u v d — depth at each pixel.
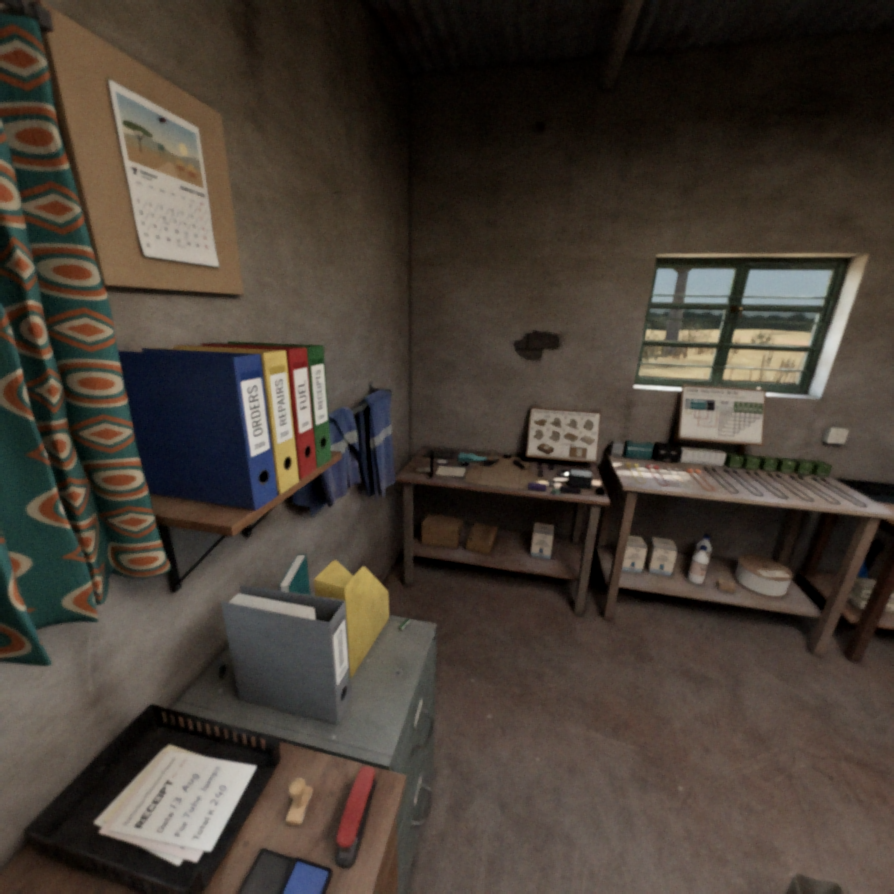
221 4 0.992
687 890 1.264
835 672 2.070
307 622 0.915
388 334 2.314
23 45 0.548
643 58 1.997
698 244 2.183
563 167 2.210
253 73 1.116
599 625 2.343
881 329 2.123
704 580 2.447
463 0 1.648
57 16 0.656
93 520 0.725
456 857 1.326
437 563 2.881
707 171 2.078
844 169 1.962
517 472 2.482
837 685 1.996
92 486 0.764
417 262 2.532
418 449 2.931
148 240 0.838
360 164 1.784
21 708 0.720
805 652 2.190
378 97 1.895
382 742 0.967
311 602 0.991
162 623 0.997
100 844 0.744
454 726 1.747
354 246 1.800
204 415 0.798
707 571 2.536
